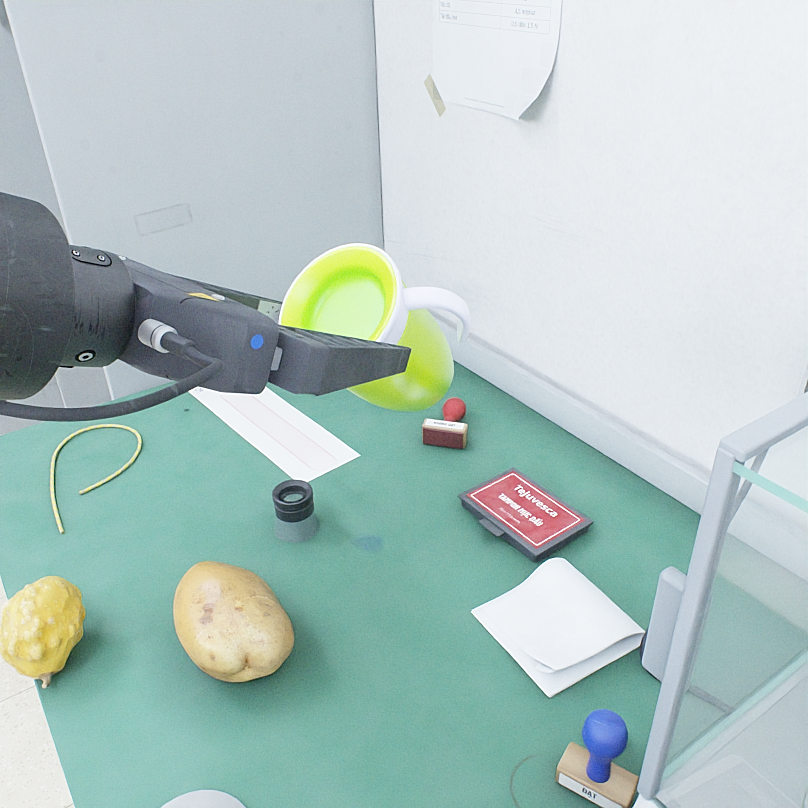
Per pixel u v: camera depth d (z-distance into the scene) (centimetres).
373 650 62.1
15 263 26.2
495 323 98.2
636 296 77.1
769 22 57.6
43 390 160.0
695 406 75.3
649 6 65.5
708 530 31.3
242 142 95.5
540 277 88.2
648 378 79.3
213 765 53.8
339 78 99.2
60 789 134.7
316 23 94.4
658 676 39.8
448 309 45.4
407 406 50.5
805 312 62.6
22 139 132.1
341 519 76.0
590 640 59.7
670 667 36.1
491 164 89.0
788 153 59.6
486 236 94.0
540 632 62.3
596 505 76.9
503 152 86.6
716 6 60.6
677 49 64.6
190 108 90.1
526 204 86.2
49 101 81.5
